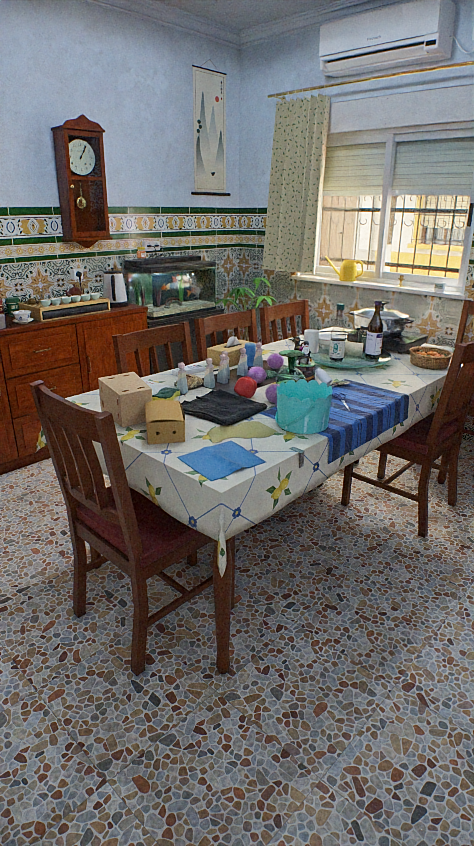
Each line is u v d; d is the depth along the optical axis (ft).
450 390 6.739
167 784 4.251
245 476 4.402
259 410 5.772
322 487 9.090
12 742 4.571
